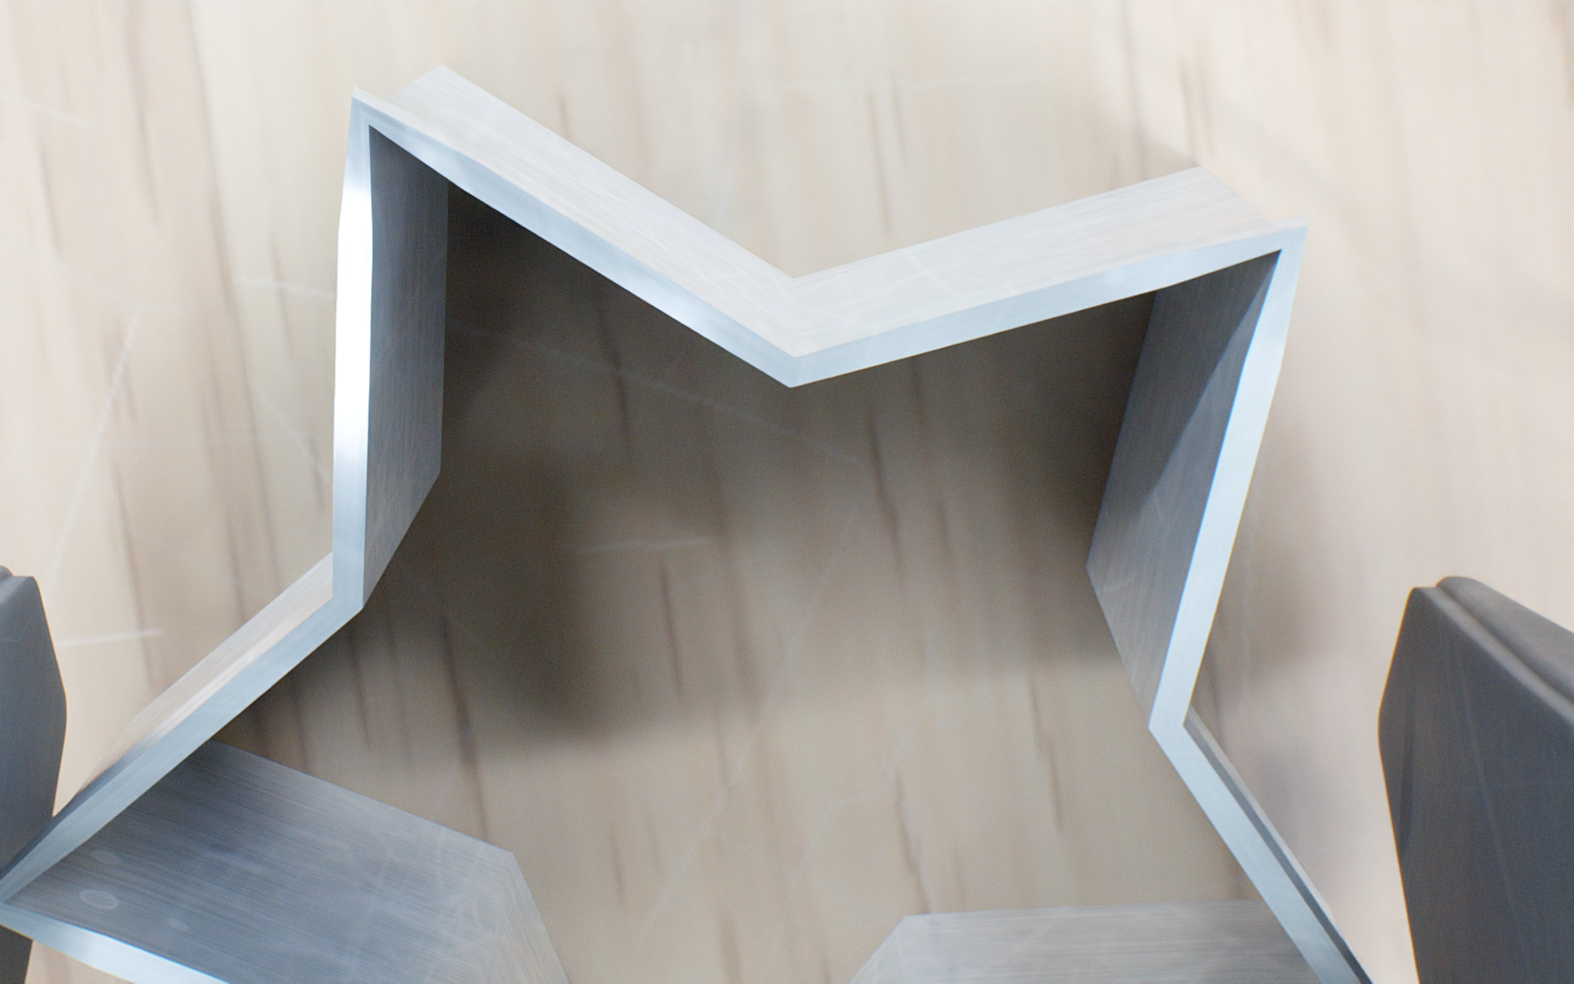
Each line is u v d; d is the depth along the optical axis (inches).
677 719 6.50
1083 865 6.44
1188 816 6.41
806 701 6.47
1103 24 6.26
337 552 5.32
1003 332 6.35
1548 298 6.22
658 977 6.56
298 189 6.47
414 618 6.54
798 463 6.42
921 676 6.44
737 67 6.35
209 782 6.35
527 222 5.24
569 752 6.53
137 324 6.54
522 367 6.46
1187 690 5.19
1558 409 6.25
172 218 6.50
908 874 6.48
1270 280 5.13
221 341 6.52
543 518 6.49
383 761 6.58
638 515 6.47
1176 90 6.26
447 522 6.51
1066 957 6.17
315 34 6.43
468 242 6.44
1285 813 6.39
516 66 6.39
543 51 6.39
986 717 6.43
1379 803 6.37
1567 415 6.24
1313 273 6.27
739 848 6.52
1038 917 6.40
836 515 6.42
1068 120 6.29
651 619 6.49
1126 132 6.28
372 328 5.32
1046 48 6.28
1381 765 6.36
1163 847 6.42
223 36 6.45
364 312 5.28
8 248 6.55
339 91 6.44
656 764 6.52
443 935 5.99
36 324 6.56
